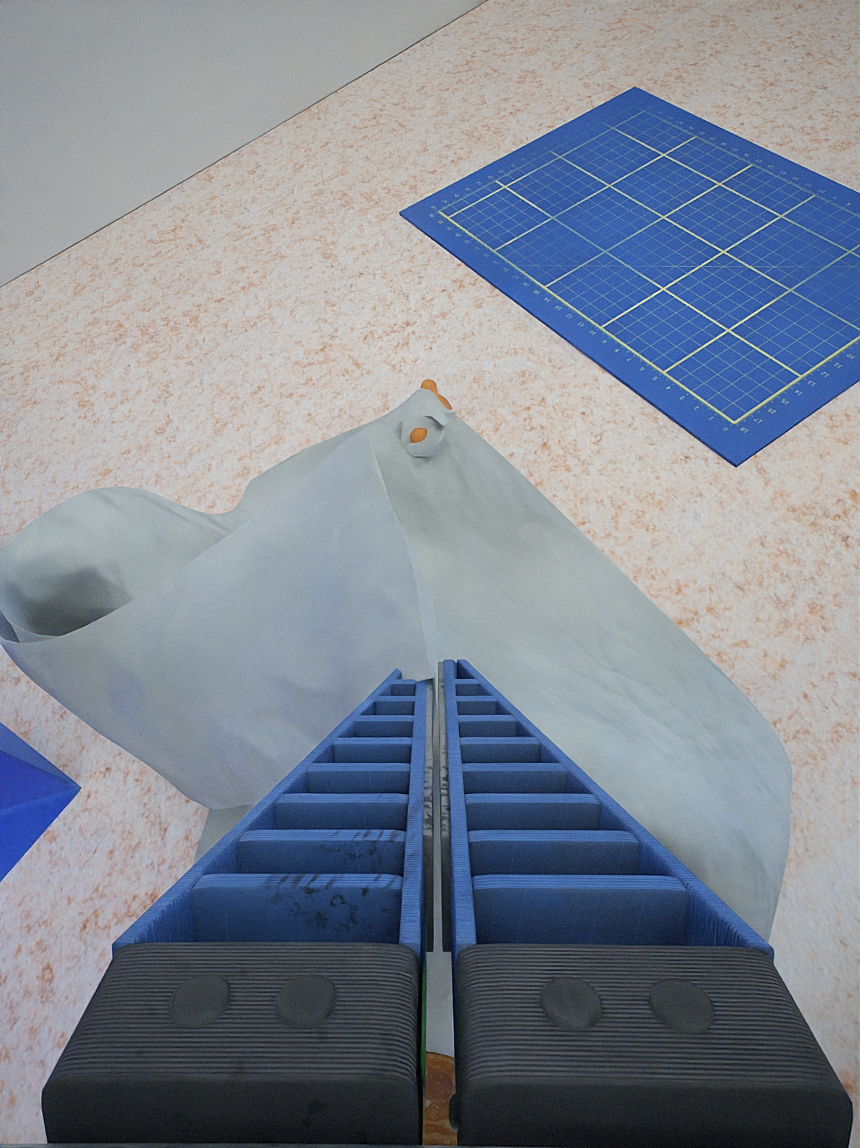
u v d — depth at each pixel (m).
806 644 0.329
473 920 0.066
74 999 0.286
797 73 0.568
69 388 0.470
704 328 0.435
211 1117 0.053
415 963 0.062
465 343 0.454
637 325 0.442
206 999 0.057
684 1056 0.053
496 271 0.482
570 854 0.078
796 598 0.342
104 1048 0.054
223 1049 0.054
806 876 0.282
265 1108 0.052
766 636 0.333
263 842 0.079
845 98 0.544
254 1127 0.053
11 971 0.294
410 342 0.459
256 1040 0.054
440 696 0.120
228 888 0.071
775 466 0.381
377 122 0.598
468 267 0.491
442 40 0.657
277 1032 0.055
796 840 0.288
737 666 0.327
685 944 0.071
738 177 0.506
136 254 0.538
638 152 0.534
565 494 0.386
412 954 0.062
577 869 0.079
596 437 0.404
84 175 0.530
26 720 0.351
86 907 0.303
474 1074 0.052
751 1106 0.051
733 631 0.336
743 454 0.384
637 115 0.558
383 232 0.521
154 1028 0.055
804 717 0.313
